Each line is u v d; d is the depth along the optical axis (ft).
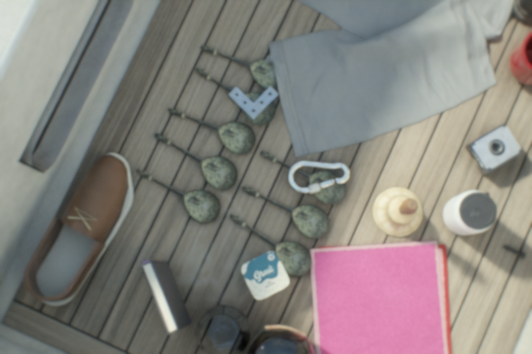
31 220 4.645
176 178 4.681
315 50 4.755
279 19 4.786
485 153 4.555
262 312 4.591
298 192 4.667
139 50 4.767
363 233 4.638
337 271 4.599
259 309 4.593
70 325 4.591
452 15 4.738
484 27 4.735
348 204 4.659
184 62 4.757
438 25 4.692
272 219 4.650
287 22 4.783
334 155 4.692
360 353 4.548
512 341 4.567
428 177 4.674
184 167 4.688
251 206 4.660
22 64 3.570
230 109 4.725
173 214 4.657
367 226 4.643
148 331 4.582
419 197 4.661
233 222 4.650
